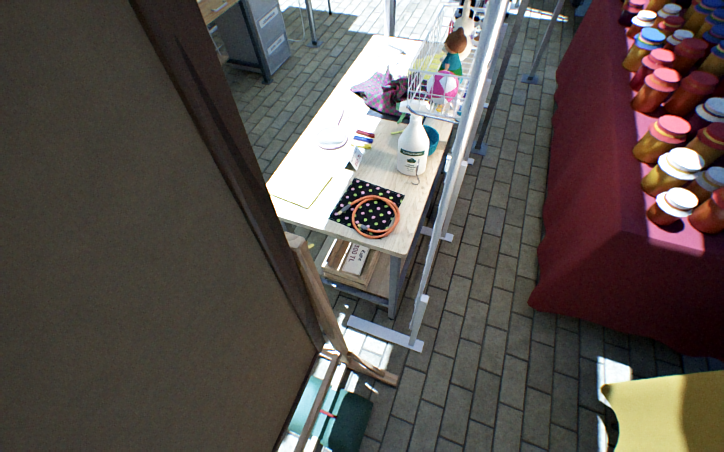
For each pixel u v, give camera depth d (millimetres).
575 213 1204
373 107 1223
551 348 1433
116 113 204
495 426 1282
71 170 190
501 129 2247
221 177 321
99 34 182
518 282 1612
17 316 188
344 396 1303
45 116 170
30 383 207
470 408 1321
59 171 184
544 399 1324
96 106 192
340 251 1528
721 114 971
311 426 1067
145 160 235
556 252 1303
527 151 2118
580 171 1291
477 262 1686
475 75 394
